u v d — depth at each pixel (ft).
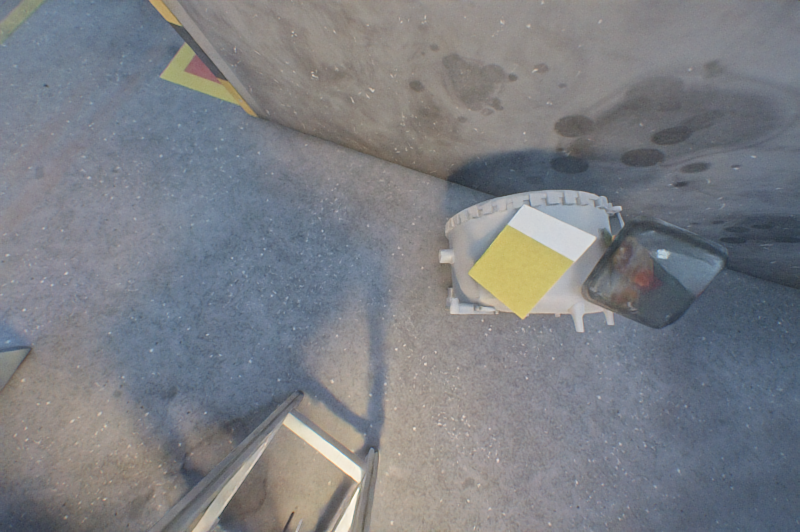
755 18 1.325
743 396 3.281
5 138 3.646
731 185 2.313
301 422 2.565
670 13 1.389
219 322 3.178
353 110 2.994
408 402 3.054
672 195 2.646
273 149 3.829
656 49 1.546
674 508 2.942
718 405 3.238
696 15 1.370
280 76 2.872
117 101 3.886
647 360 3.327
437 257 3.532
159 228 3.439
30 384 2.936
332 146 3.897
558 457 2.997
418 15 1.779
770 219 2.566
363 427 2.966
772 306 3.598
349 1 1.851
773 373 3.372
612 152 2.352
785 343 3.478
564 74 1.831
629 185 2.695
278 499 2.768
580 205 1.944
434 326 3.292
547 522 2.840
